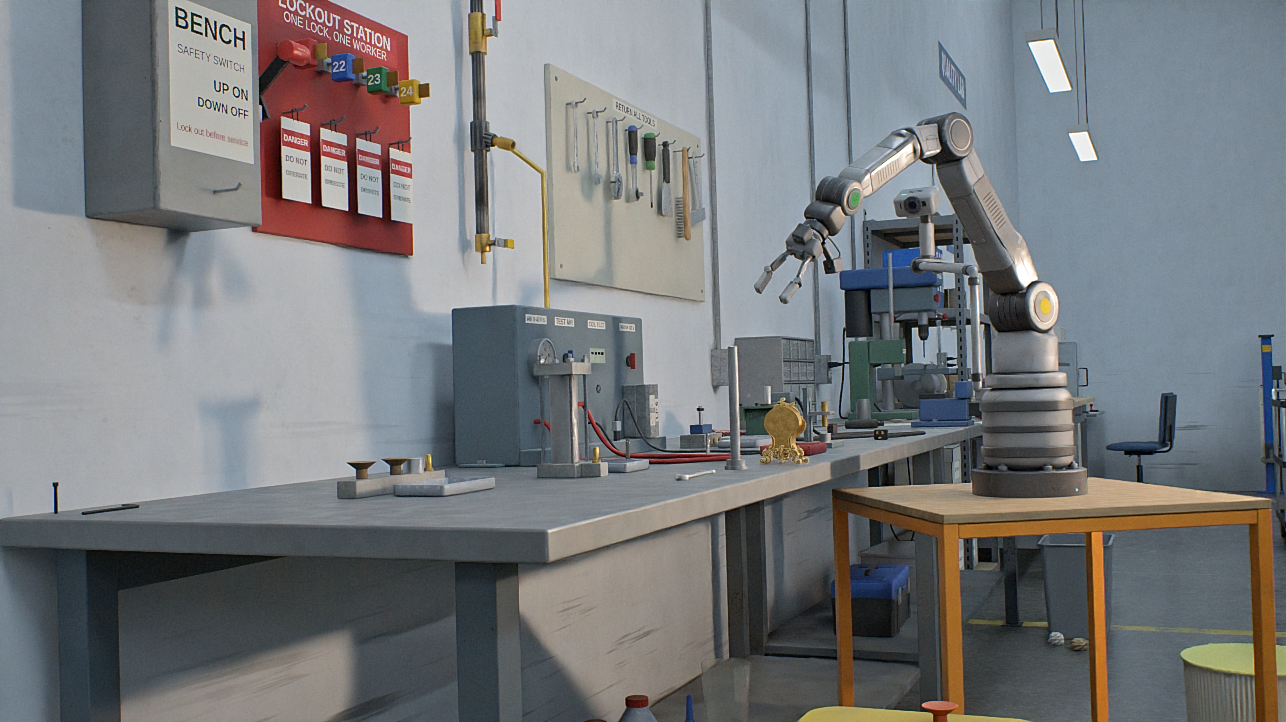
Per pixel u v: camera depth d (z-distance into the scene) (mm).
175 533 1408
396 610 2299
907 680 3417
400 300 2346
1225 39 11199
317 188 2109
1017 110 11906
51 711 1592
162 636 1771
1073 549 4956
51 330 1613
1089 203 11646
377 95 2279
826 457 2324
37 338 1593
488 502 1550
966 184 2201
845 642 2523
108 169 1651
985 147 9883
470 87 2608
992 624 5337
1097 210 11618
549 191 2910
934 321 6610
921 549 3564
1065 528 2018
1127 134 11519
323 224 2121
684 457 2431
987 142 10003
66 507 1625
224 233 1916
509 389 2322
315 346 2109
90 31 1666
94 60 1663
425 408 2411
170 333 1805
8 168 1561
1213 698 2868
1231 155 11174
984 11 10125
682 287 3646
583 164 3060
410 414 2363
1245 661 2914
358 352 2220
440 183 2488
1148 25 11453
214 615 1867
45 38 1620
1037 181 11830
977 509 2046
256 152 1789
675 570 3564
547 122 2914
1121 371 11526
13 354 1559
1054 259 11765
